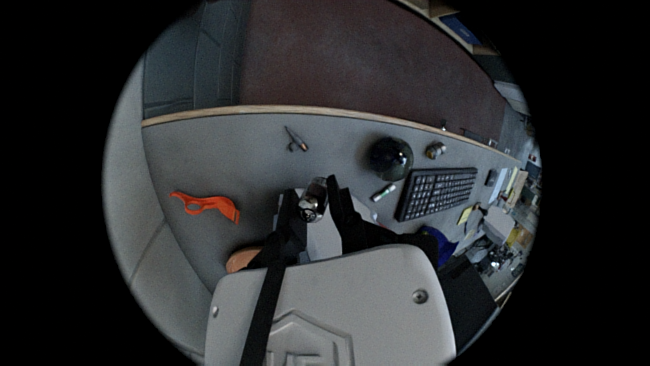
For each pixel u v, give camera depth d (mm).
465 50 1034
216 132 209
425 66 1088
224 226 282
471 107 1417
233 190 257
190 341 180
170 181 215
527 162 3550
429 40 965
